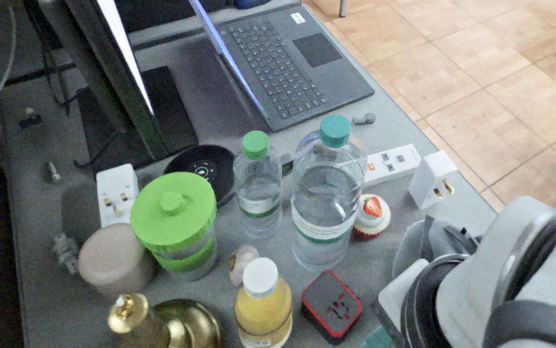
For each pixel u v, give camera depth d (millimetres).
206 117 805
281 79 878
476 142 1788
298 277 612
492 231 181
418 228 561
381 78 2011
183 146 736
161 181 533
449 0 2596
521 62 2227
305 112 821
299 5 1137
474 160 1717
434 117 1866
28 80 822
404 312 250
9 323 599
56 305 551
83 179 684
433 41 2272
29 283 566
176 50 931
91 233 623
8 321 598
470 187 759
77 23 422
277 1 1113
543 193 1639
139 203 509
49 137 734
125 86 457
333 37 1029
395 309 262
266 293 406
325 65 927
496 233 179
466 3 2594
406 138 824
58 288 566
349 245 655
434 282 249
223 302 577
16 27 919
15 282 668
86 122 749
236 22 1002
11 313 616
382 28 2305
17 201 645
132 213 499
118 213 598
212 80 877
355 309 543
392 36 2262
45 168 690
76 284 572
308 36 994
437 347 225
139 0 913
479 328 201
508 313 145
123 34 632
